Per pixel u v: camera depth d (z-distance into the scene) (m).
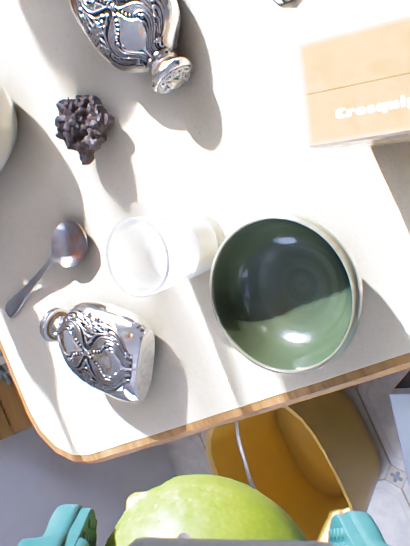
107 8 0.491
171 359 0.573
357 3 0.424
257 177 0.491
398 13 0.410
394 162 0.429
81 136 0.554
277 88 0.468
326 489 1.357
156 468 1.564
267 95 0.474
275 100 0.471
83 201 0.602
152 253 0.511
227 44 0.486
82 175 0.596
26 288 0.660
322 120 0.339
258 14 0.467
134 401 0.567
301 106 0.460
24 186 0.646
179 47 0.511
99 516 1.380
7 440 1.283
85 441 0.661
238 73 0.485
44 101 0.608
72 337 0.582
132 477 1.495
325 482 1.356
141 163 0.554
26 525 1.240
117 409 0.625
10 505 1.231
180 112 0.521
